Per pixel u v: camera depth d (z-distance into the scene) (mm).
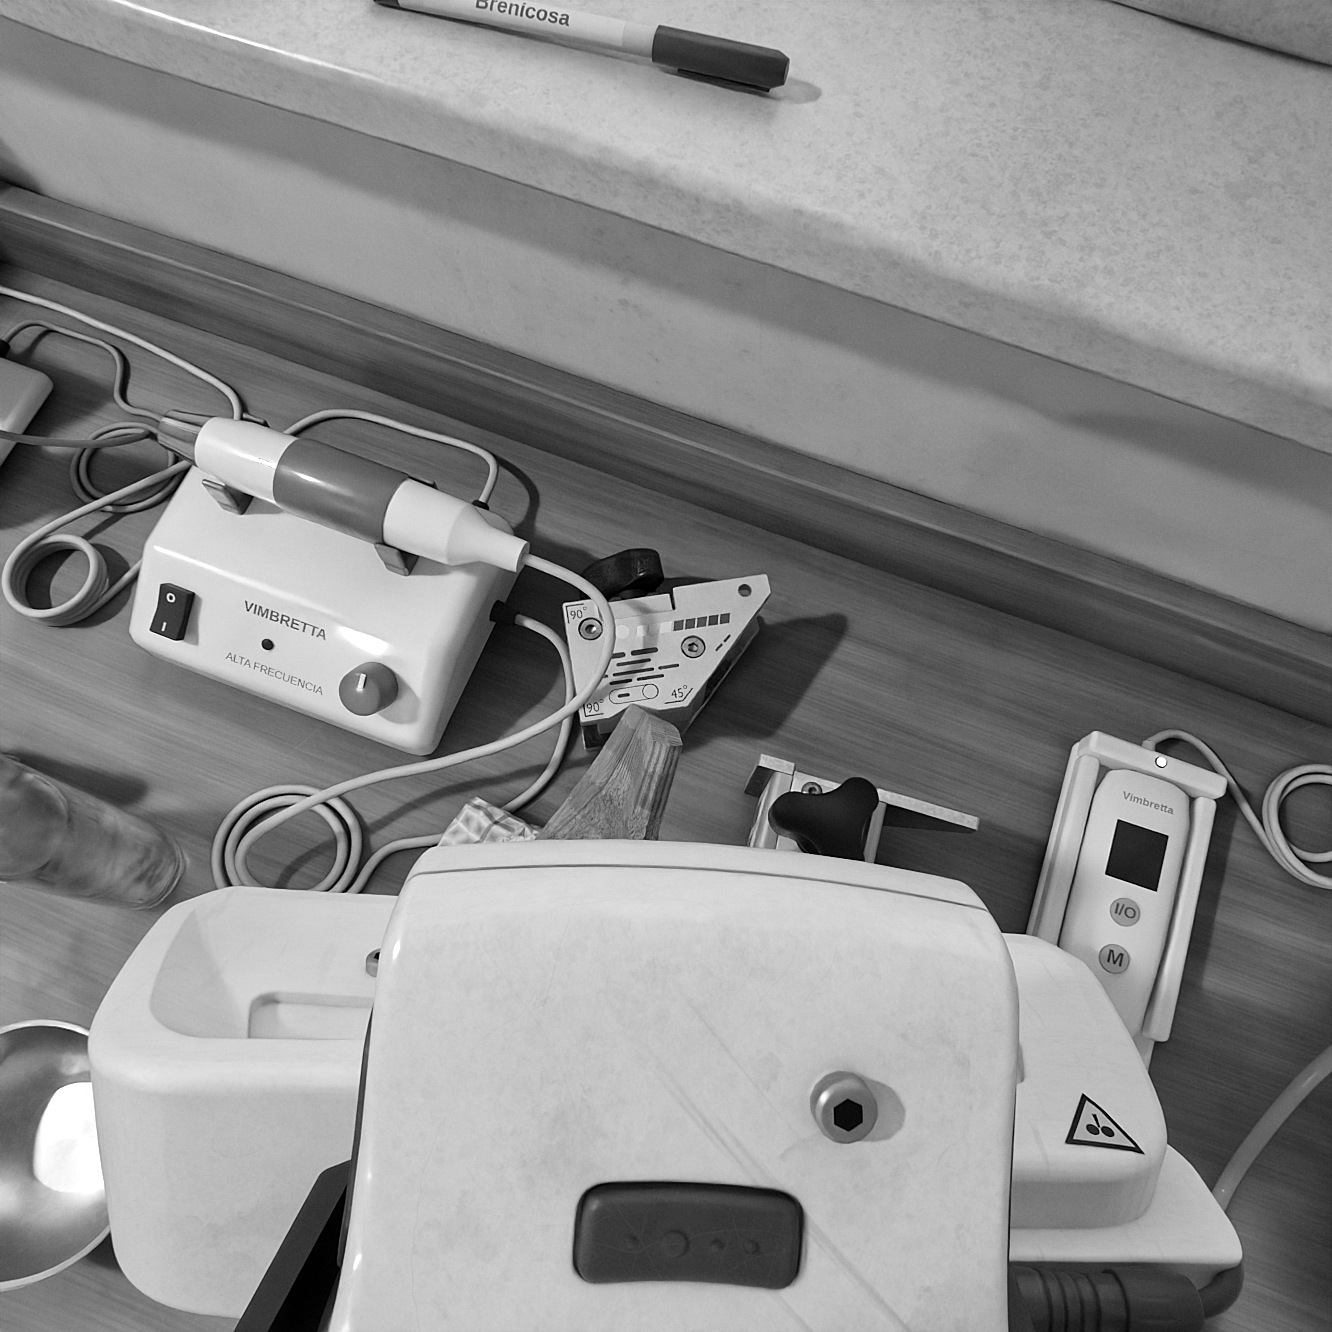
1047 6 374
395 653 466
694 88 352
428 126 358
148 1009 170
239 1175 159
